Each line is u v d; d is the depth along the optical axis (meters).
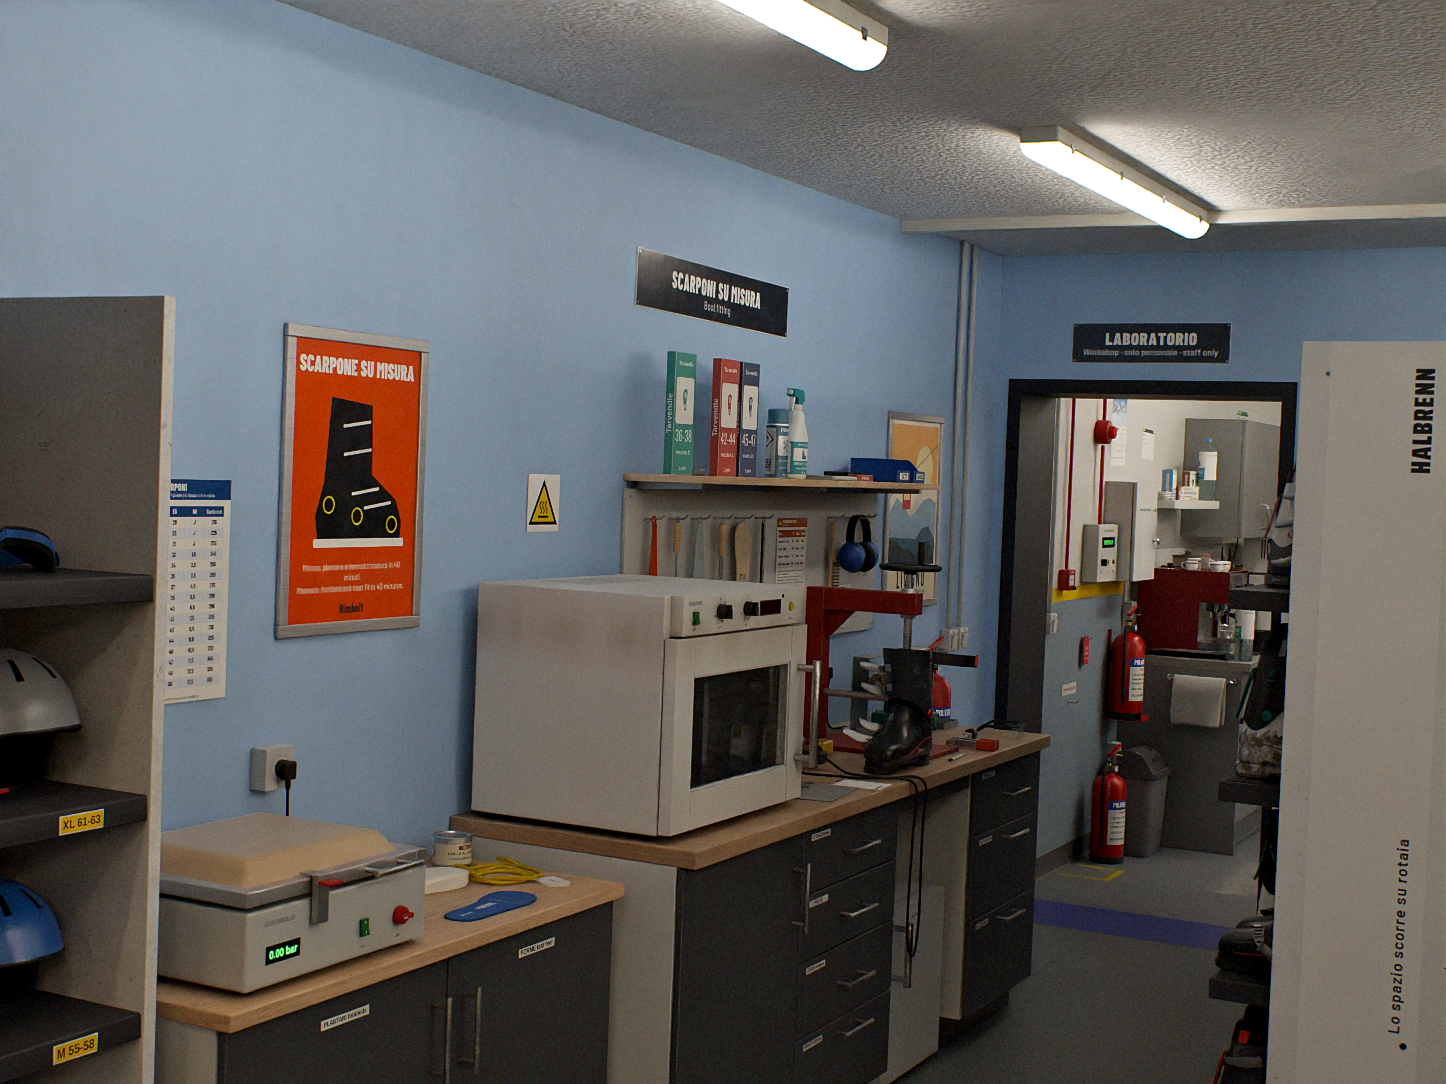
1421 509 4.077
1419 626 4.083
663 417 5.135
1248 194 5.658
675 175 5.126
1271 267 6.940
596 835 4.186
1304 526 4.194
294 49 3.763
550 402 4.641
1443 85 4.067
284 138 3.750
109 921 2.974
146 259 3.442
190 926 3.141
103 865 2.979
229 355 3.644
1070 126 4.694
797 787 4.659
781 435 5.429
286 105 3.751
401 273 4.099
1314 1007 4.197
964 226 6.403
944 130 4.813
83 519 2.989
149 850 2.934
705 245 5.294
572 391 4.726
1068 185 5.619
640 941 4.117
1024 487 7.479
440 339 4.234
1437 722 4.068
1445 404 4.052
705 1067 4.199
